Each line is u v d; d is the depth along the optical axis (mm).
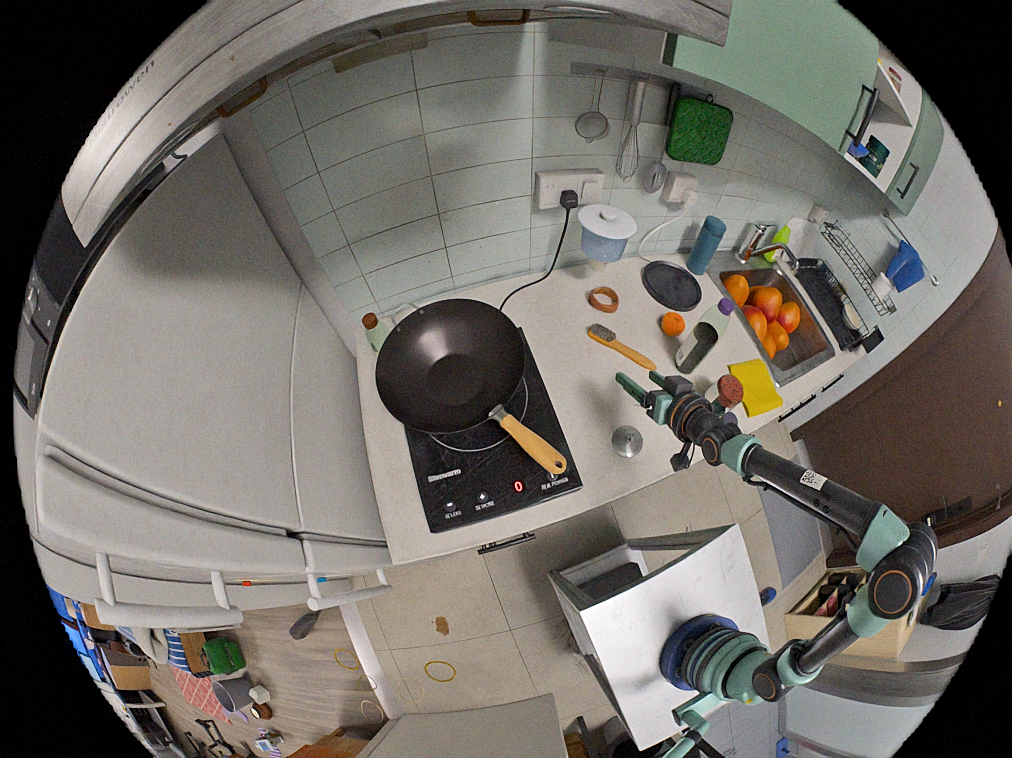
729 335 781
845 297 890
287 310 483
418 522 603
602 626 501
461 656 1145
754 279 967
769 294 846
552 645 1175
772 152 515
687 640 436
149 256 120
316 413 543
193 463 191
